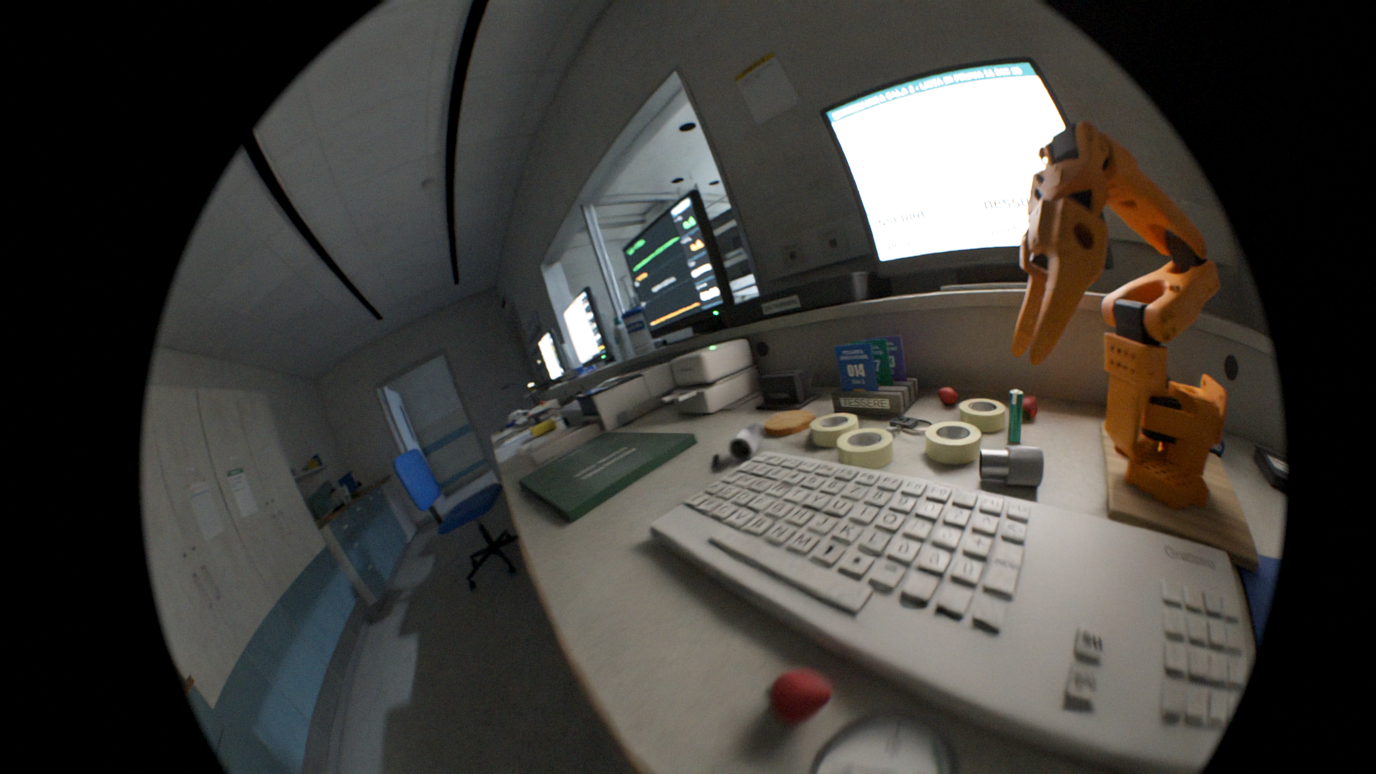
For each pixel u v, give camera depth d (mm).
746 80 449
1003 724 66
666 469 428
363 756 500
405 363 3043
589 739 750
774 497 258
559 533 348
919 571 147
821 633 140
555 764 667
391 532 2513
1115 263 184
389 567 2125
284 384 1340
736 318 670
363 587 1570
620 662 170
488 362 3842
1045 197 79
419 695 916
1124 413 102
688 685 147
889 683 115
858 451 278
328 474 2101
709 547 226
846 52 265
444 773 570
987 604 109
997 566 122
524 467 728
